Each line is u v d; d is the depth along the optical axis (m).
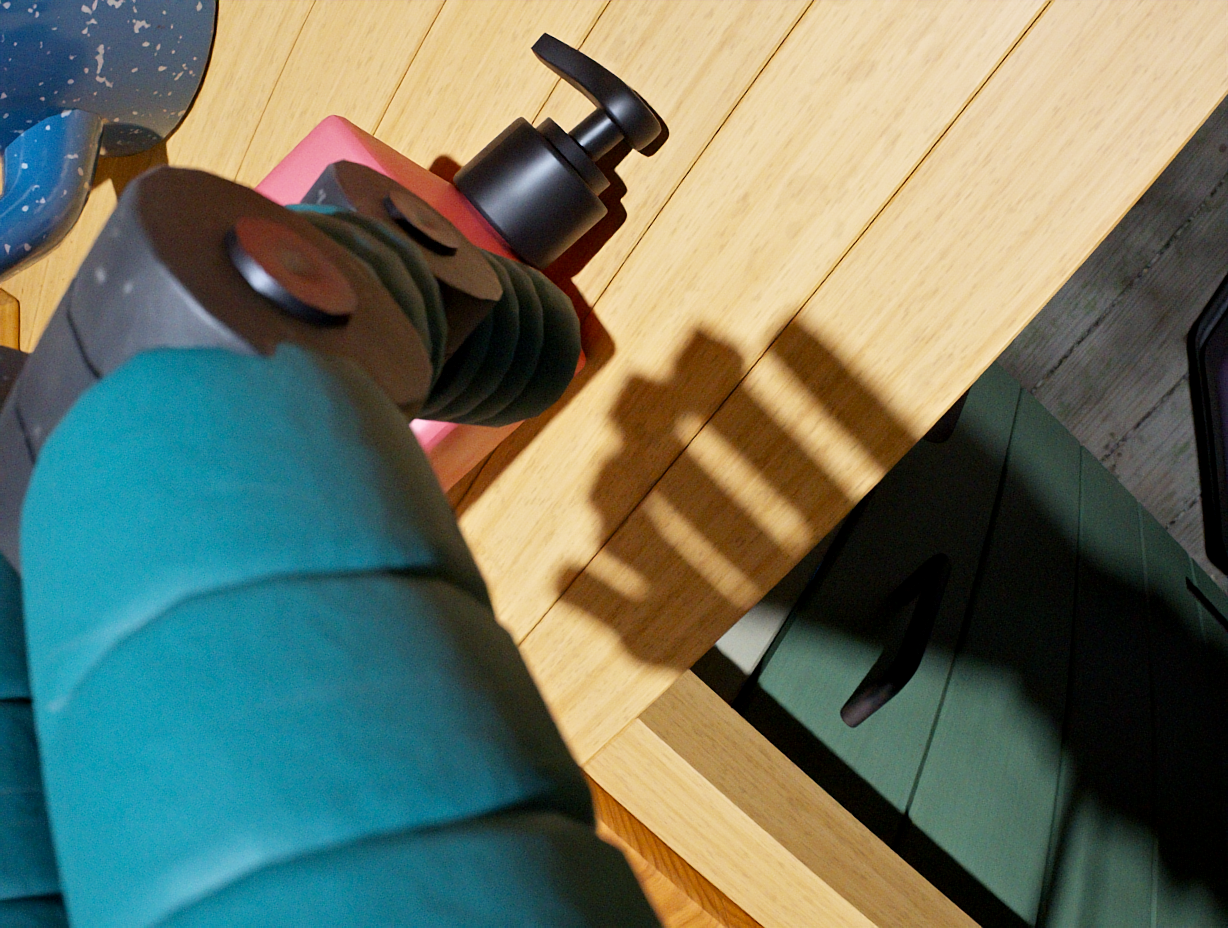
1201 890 0.485
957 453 0.726
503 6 0.259
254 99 0.309
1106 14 0.193
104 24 0.266
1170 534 1.053
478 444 0.259
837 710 0.421
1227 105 0.869
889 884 0.329
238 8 0.300
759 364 0.263
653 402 0.281
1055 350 1.053
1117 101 0.199
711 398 0.273
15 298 0.415
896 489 0.616
